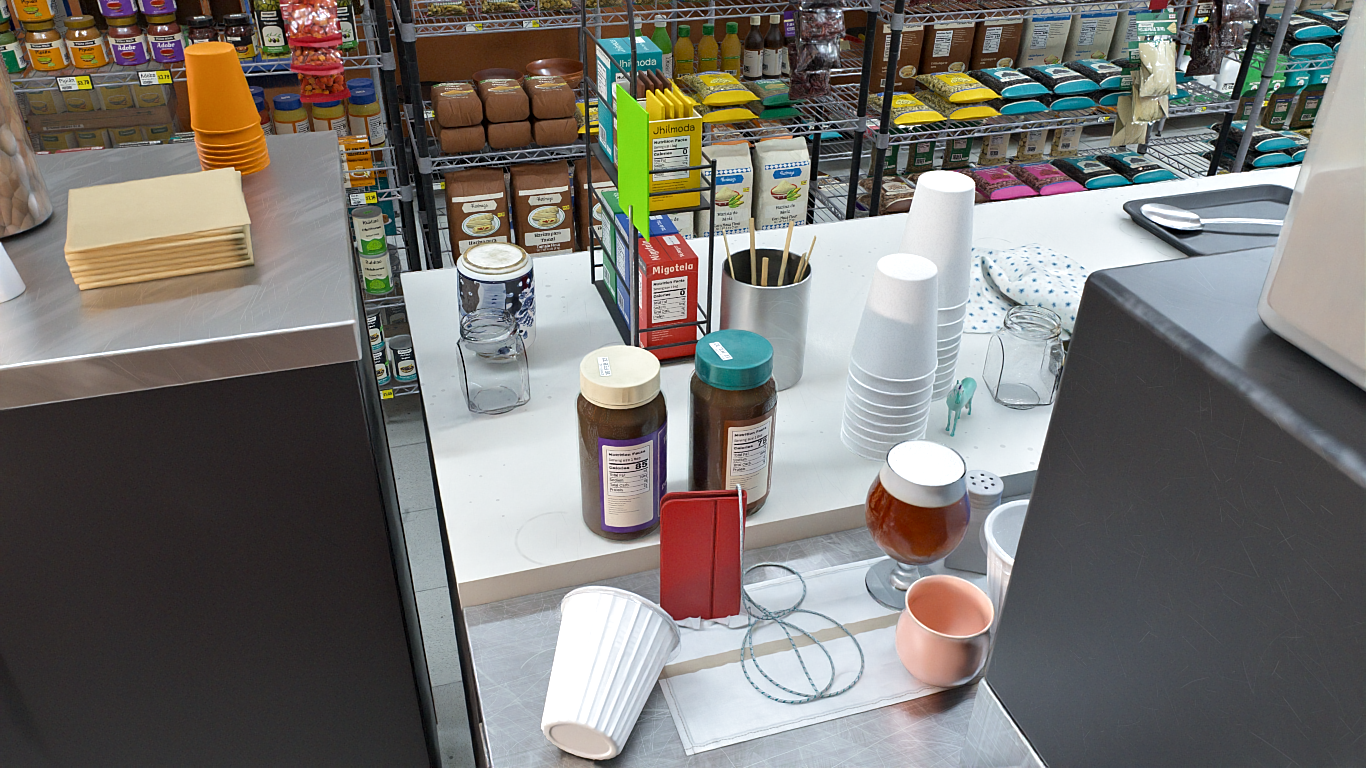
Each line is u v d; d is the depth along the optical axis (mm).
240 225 1067
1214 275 548
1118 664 578
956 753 843
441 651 2335
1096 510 575
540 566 978
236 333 975
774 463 1117
